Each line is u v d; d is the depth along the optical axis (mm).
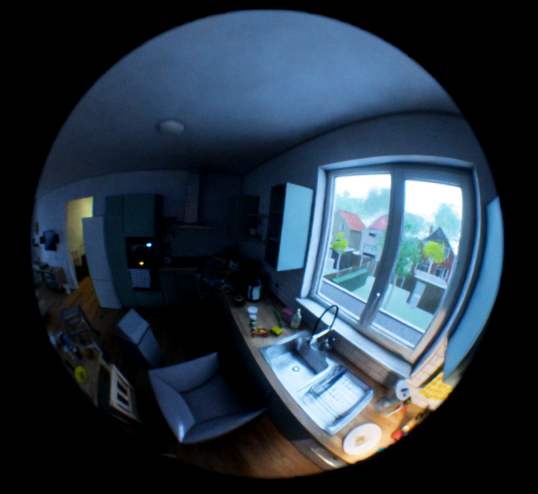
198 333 1880
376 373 522
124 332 758
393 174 636
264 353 893
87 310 1068
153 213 1808
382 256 769
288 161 1476
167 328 1774
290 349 1085
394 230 673
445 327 244
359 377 580
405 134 397
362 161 767
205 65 274
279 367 907
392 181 654
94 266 1289
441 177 316
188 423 294
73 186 882
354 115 608
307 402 476
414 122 298
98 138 436
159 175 2116
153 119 646
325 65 259
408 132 372
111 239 1481
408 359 416
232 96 599
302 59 253
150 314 1932
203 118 833
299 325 1242
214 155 1741
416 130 315
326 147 986
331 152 951
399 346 515
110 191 1617
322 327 1065
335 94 469
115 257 1566
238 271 2256
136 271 1761
